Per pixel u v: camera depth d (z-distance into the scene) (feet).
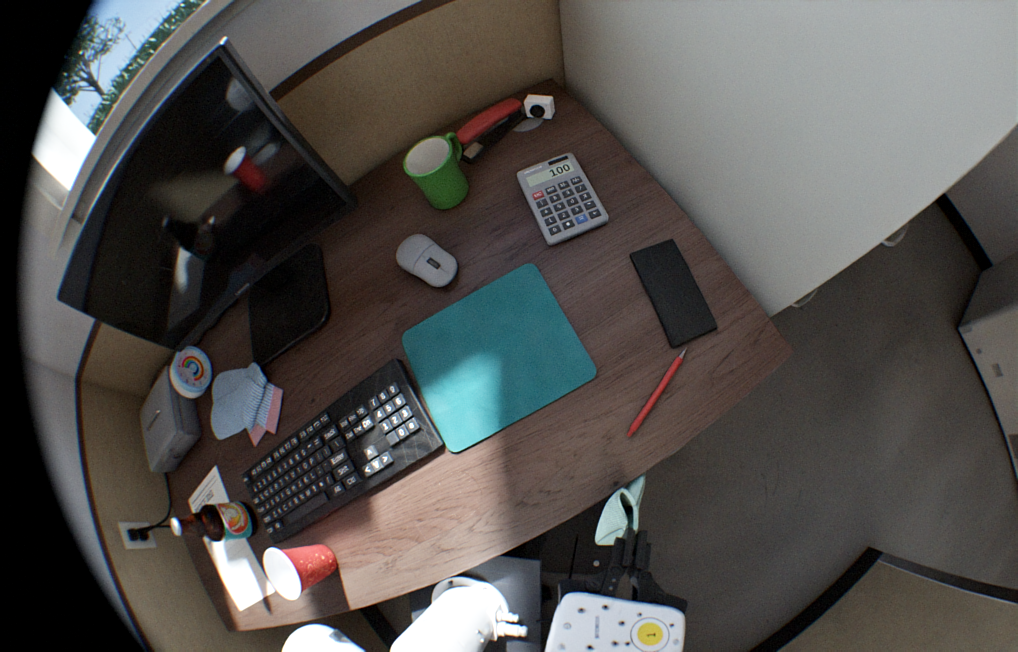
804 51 0.764
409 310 1.564
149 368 1.213
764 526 3.190
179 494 0.980
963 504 2.921
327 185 1.151
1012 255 3.407
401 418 1.328
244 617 0.733
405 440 1.307
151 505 0.766
